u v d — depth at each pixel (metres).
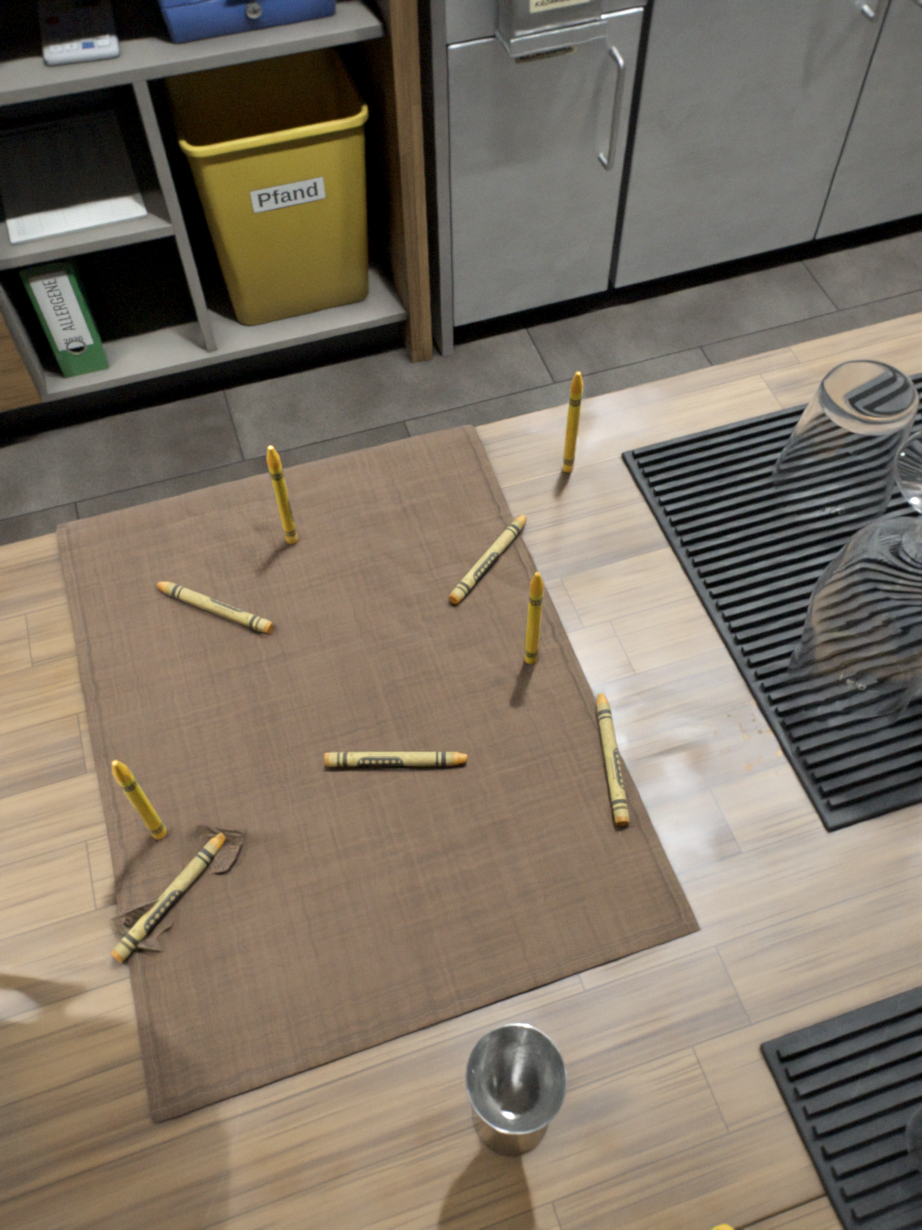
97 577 0.718
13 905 0.601
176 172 2.235
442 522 0.742
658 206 1.983
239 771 0.641
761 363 0.826
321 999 0.570
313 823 0.622
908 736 0.649
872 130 2.005
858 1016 0.562
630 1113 0.541
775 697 0.658
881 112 1.979
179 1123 0.541
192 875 0.600
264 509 0.746
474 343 2.126
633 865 0.609
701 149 1.912
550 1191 0.523
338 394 2.054
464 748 0.649
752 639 0.687
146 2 1.619
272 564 0.724
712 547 0.724
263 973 0.578
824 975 0.577
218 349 1.962
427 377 2.076
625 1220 0.517
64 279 1.768
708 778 0.639
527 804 0.629
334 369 2.090
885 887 0.603
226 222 1.794
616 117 1.751
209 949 0.585
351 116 1.811
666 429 0.790
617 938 0.586
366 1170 0.529
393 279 2.053
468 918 0.593
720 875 0.607
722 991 0.573
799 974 0.577
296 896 0.600
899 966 0.580
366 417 2.021
